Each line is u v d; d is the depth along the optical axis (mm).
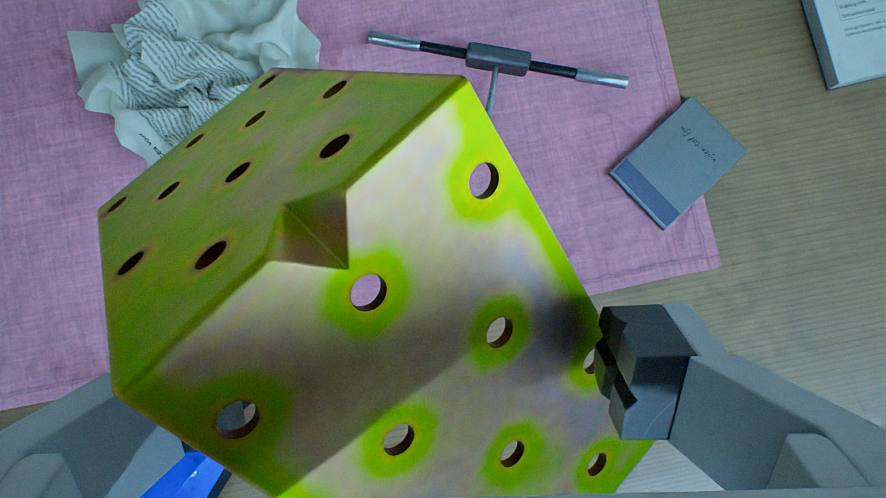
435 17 440
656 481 412
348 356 80
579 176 430
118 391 65
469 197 83
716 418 84
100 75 394
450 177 81
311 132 95
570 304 102
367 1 441
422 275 83
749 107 436
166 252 91
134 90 415
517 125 433
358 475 87
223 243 81
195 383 70
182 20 421
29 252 423
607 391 102
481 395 96
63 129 431
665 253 425
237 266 72
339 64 436
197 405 70
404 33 439
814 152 433
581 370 109
